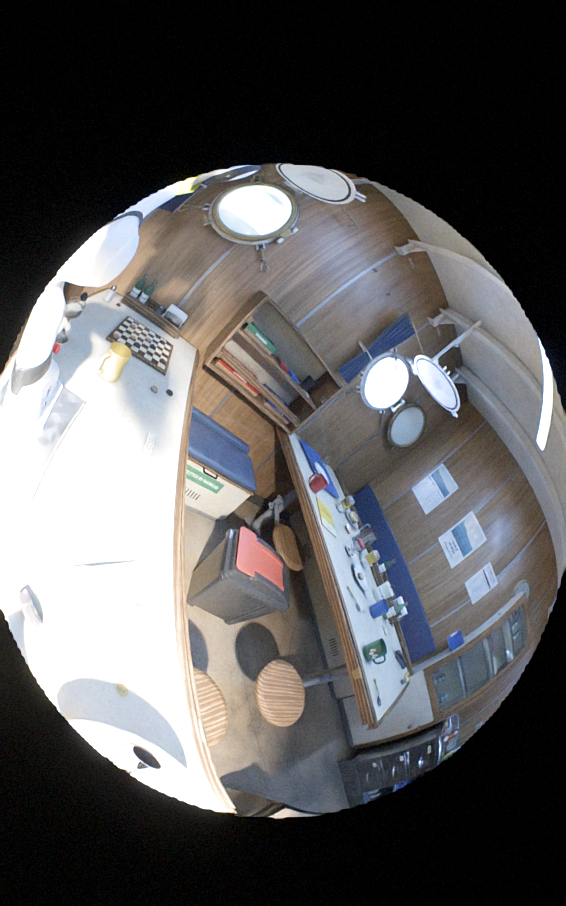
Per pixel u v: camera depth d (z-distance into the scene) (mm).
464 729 683
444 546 1740
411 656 1533
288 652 1561
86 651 217
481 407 1673
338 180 285
